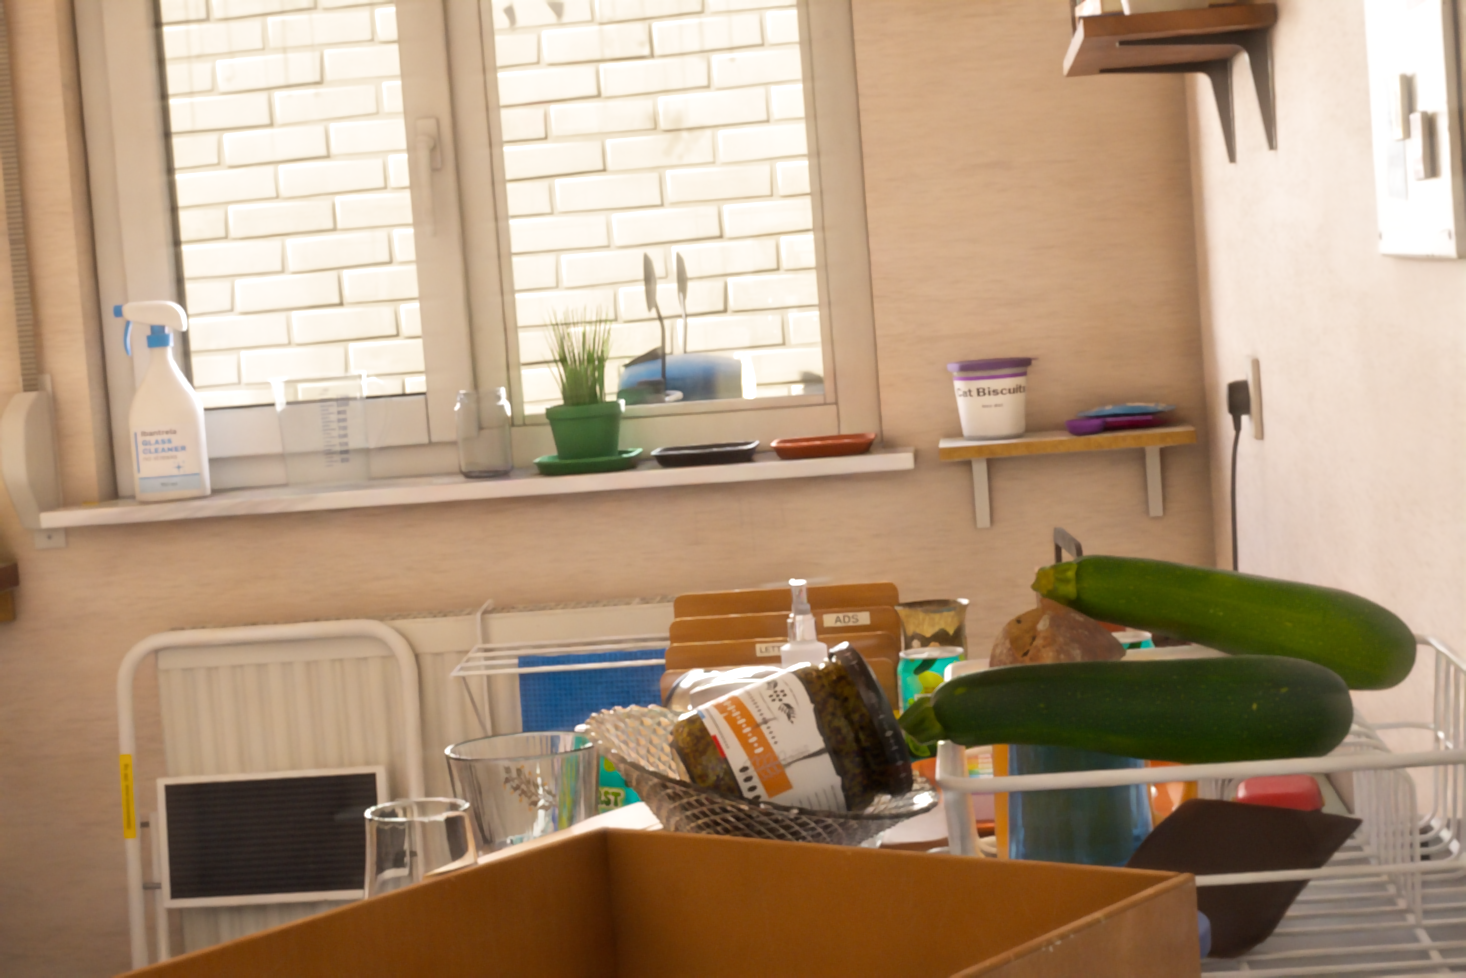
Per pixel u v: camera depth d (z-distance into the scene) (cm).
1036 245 369.1
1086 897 97.3
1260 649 147.0
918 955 102.0
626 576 377.6
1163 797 244.2
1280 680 125.5
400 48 379.0
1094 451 370.7
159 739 385.2
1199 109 344.3
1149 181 367.1
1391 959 130.6
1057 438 355.1
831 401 380.8
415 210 380.6
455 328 381.5
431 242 380.8
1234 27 250.7
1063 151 367.8
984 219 369.4
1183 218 367.1
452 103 381.4
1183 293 367.9
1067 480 371.3
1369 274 200.7
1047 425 370.9
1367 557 212.7
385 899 101.2
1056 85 367.2
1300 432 254.3
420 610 380.4
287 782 367.3
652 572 377.2
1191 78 353.5
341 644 369.8
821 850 104.2
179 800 368.6
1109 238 368.2
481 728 369.2
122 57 382.4
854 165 377.3
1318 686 125.8
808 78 377.5
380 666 369.7
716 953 107.8
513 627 367.6
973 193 369.3
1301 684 125.6
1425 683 186.7
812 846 104.4
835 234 378.3
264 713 372.1
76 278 380.8
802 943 105.2
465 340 381.5
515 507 378.1
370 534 380.2
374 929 100.7
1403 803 129.9
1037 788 118.4
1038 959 87.2
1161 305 368.3
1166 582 147.5
